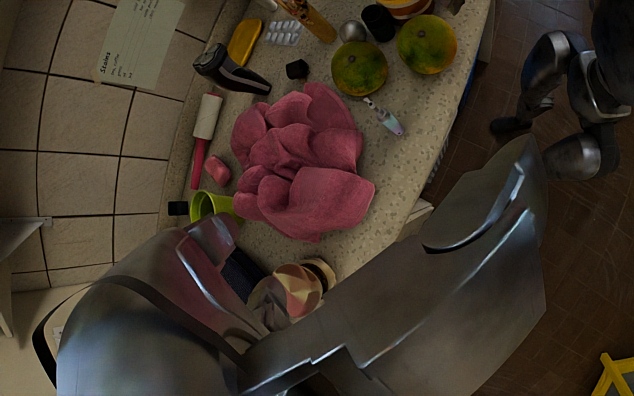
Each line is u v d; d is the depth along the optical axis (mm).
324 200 307
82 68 300
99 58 320
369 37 338
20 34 154
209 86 546
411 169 311
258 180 401
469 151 995
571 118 709
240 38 502
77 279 439
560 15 649
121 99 402
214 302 52
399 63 315
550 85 394
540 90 437
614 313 521
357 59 283
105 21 290
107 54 329
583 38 253
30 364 180
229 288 73
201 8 434
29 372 165
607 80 168
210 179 549
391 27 300
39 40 196
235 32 494
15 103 204
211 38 482
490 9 567
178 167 582
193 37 463
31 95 230
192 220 446
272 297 146
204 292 52
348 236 360
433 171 927
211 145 549
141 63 399
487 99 935
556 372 658
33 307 286
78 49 274
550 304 750
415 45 245
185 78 502
